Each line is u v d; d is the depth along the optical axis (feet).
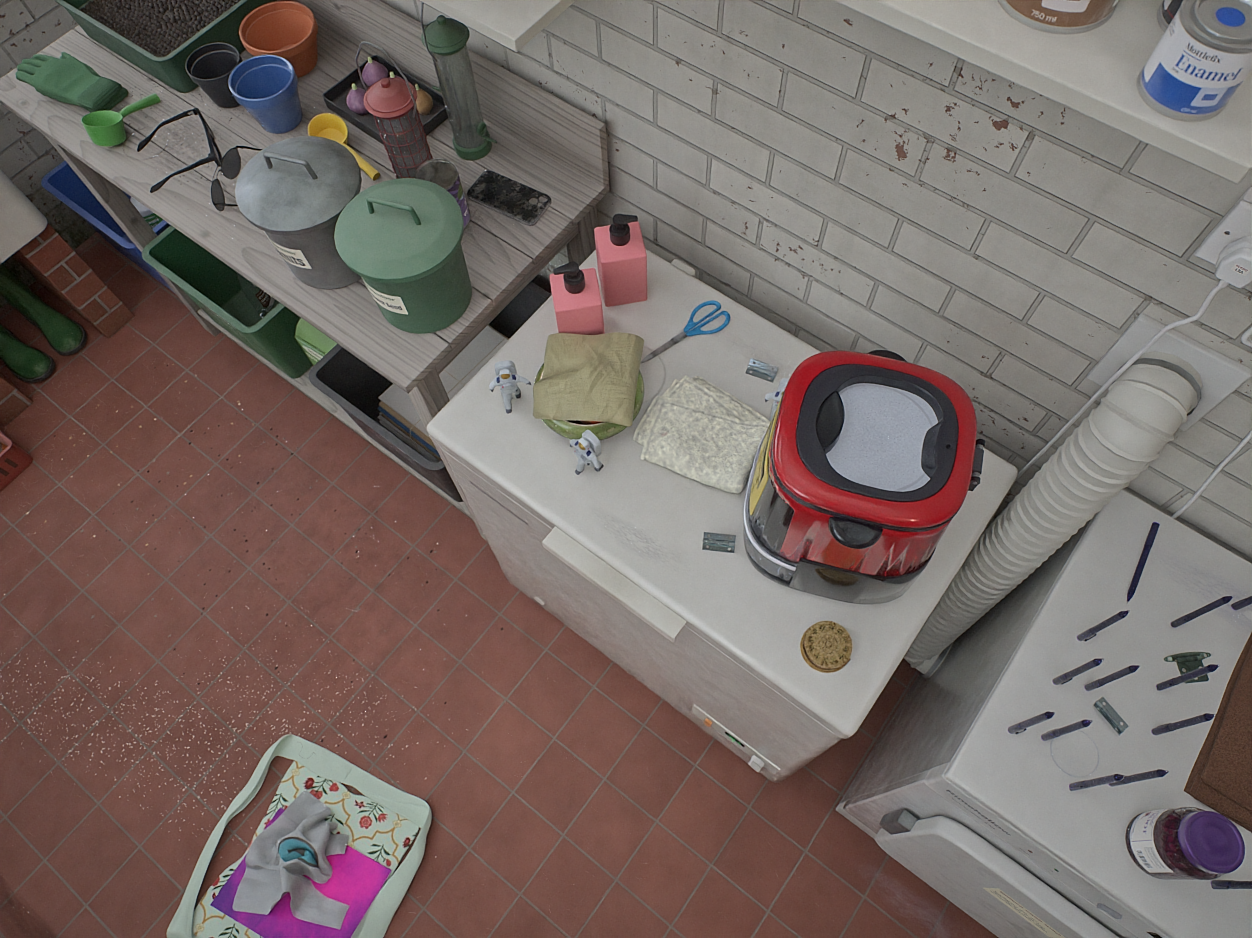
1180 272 3.412
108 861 6.401
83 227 8.821
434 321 4.767
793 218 4.605
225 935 6.132
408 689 6.889
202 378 8.177
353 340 4.857
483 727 6.751
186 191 5.358
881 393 3.675
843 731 4.016
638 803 6.488
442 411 4.768
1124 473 3.786
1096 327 3.881
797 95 3.954
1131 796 3.844
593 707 6.796
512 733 6.726
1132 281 3.582
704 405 4.651
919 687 6.328
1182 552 4.320
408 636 7.072
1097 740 3.948
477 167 5.388
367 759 6.668
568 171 5.354
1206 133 2.323
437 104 5.607
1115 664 4.092
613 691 6.845
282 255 4.802
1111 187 3.324
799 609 4.241
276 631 7.116
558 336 4.684
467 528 7.465
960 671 5.200
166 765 6.683
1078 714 3.999
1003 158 3.526
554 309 4.544
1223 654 4.100
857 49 3.571
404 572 7.308
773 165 4.397
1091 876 3.715
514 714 6.787
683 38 4.128
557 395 4.461
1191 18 2.195
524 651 6.998
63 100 5.653
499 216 5.216
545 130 5.217
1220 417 3.825
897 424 3.610
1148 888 3.687
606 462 4.606
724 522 4.445
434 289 4.539
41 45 7.573
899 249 4.286
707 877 6.264
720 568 4.340
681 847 6.353
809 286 4.958
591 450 4.323
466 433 4.700
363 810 6.470
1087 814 3.817
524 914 6.189
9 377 8.232
